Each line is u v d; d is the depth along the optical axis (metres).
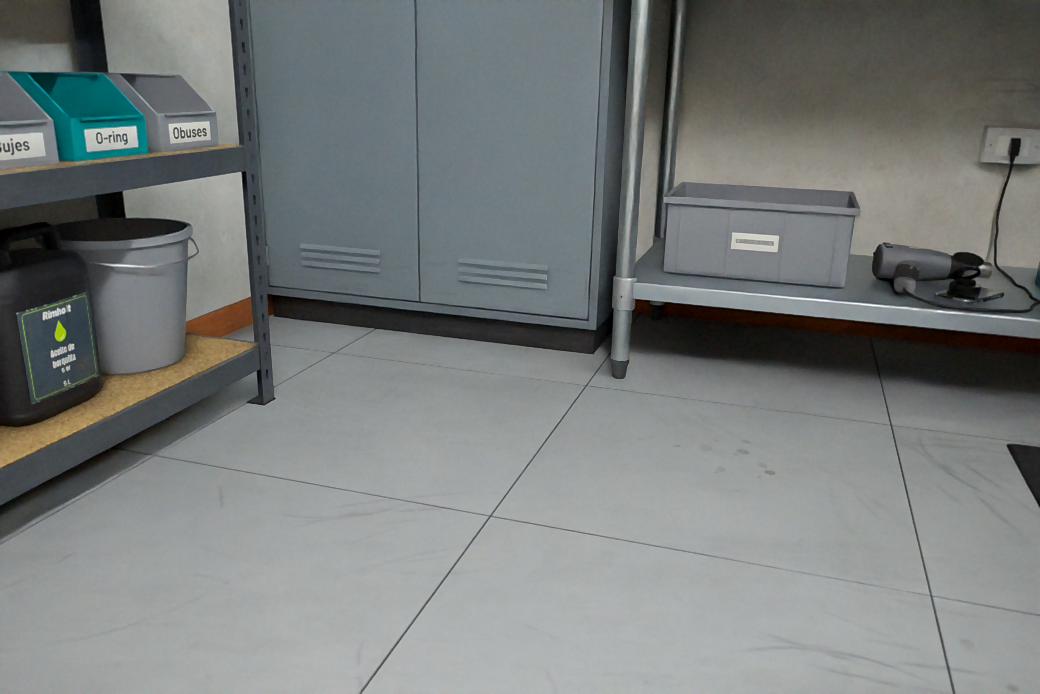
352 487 1.371
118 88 1.389
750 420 1.677
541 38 1.846
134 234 1.619
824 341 2.197
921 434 1.629
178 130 1.430
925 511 1.337
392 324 2.196
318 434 1.567
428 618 1.047
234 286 2.166
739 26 2.142
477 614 1.057
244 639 1.001
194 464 1.438
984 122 2.038
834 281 1.796
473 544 1.214
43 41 1.546
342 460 1.465
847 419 1.694
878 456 1.529
